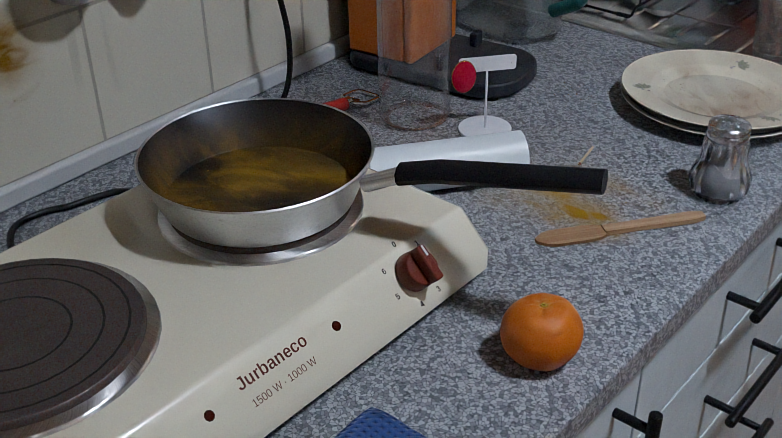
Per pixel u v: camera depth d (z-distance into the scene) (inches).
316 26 48.19
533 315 28.68
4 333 27.14
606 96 45.55
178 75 42.56
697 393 41.10
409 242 31.34
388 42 46.84
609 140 41.91
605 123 43.25
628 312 31.93
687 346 37.46
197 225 29.70
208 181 33.48
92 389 25.13
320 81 47.46
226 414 25.94
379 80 47.44
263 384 26.83
